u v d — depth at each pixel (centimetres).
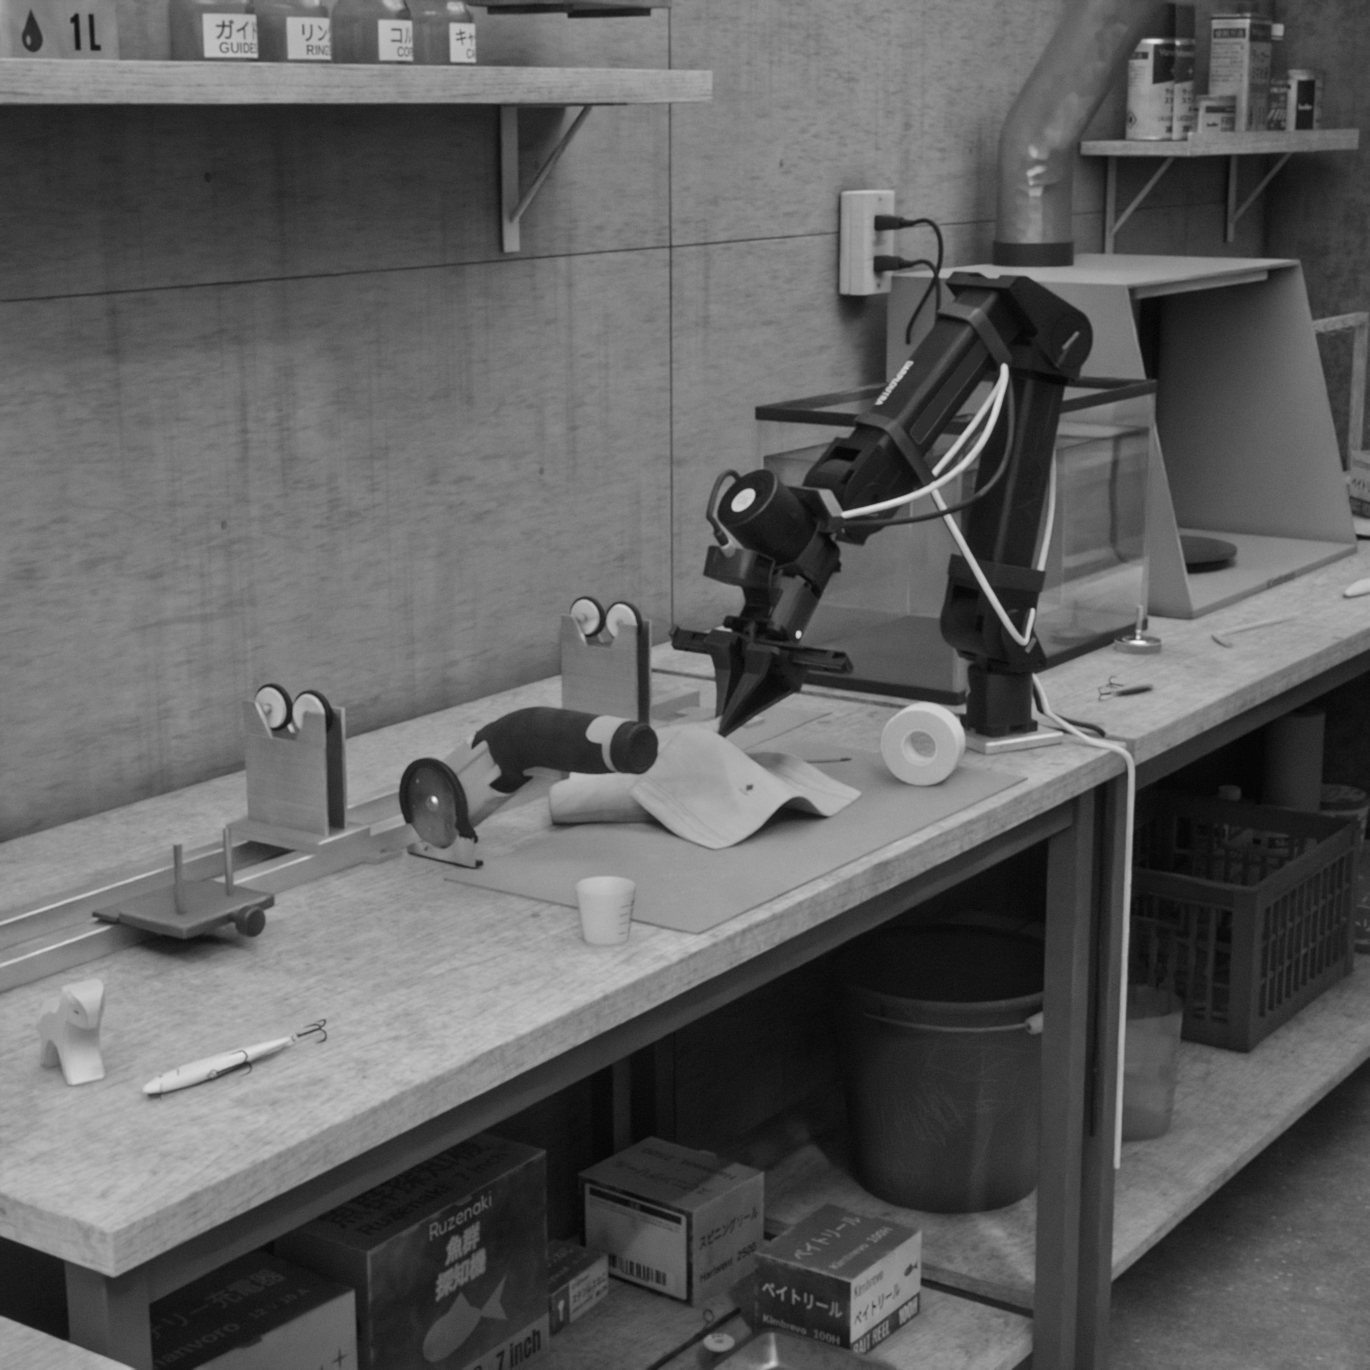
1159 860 360.5
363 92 201.2
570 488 260.3
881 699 250.0
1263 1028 322.0
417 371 238.1
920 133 310.3
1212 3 377.0
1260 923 315.7
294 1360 210.0
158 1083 149.8
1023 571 226.9
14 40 179.5
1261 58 366.8
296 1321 209.6
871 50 298.3
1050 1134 240.1
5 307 196.7
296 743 193.0
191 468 215.4
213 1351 203.9
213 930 180.4
